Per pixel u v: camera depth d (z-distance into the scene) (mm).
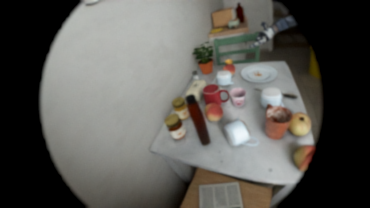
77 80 298
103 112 368
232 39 1034
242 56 1261
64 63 266
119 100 417
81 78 307
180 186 839
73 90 291
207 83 769
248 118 505
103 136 368
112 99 394
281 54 2168
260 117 489
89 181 321
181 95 782
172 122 480
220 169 390
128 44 436
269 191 492
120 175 420
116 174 405
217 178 619
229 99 625
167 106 670
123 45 418
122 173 428
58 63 253
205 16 1198
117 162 411
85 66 314
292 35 2702
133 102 470
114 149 402
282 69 675
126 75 437
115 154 405
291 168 315
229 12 1223
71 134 287
